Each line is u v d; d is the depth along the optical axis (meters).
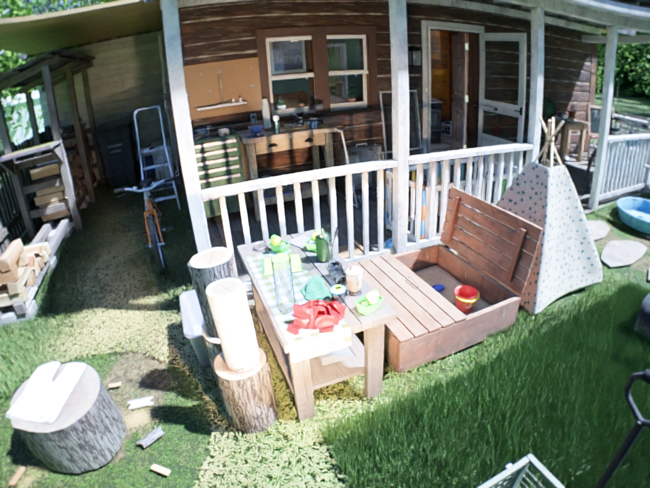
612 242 3.367
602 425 1.528
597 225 3.745
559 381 1.880
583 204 4.314
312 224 4.148
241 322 1.593
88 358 2.369
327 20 4.251
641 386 1.686
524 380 1.990
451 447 1.609
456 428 1.718
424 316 2.220
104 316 2.773
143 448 1.741
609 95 3.546
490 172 3.293
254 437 1.797
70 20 3.492
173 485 1.554
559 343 2.158
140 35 5.881
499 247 2.491
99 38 5.370
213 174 4.010
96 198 5.688
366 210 2.967
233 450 1.762
